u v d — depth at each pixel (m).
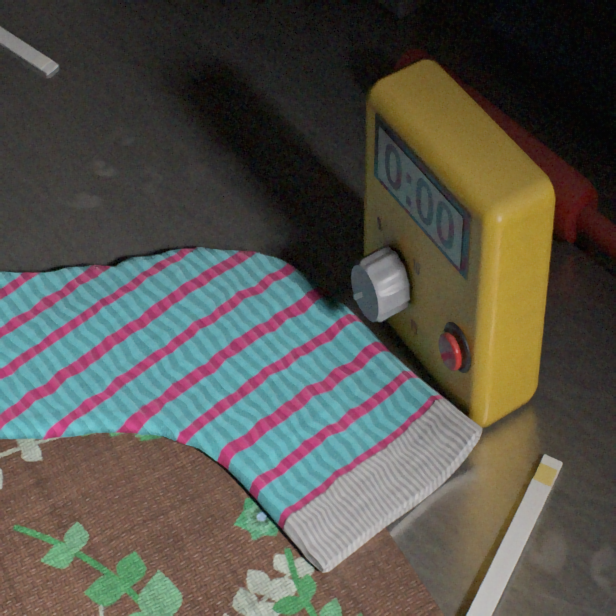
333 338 0.601
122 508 0.555
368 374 0.589
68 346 0.597
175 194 0.658
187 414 0.575
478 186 0.529
